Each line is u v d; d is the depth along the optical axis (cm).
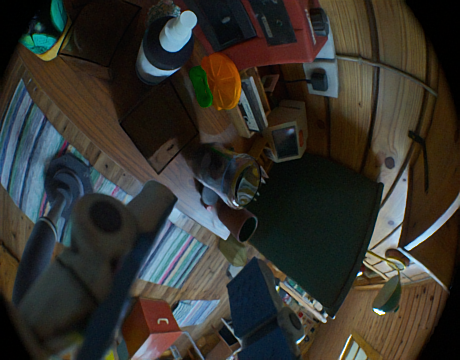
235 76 15.7
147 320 97.2
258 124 27.5
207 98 22.1
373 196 30.9
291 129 34.1
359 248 28.7
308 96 35.2
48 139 39.1
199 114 26.3
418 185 12.4
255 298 5.2
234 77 15.9
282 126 34.3
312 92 30.3
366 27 9.1
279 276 279.2
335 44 17.8
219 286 205.8
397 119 15.6
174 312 148.8
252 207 55.4
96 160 66.2
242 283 6.2
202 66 18.5
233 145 34.3
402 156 18.9
